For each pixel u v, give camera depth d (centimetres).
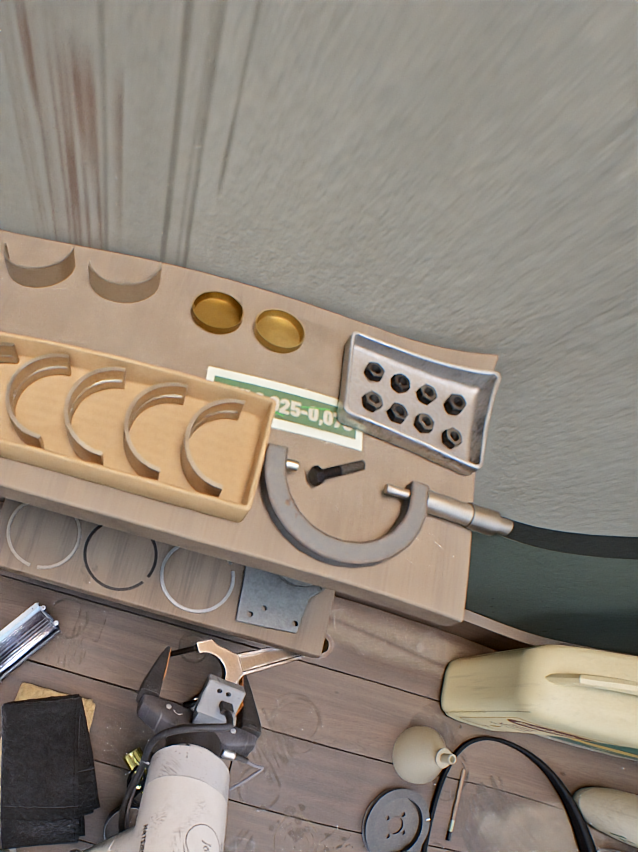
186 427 30.5
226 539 29.9
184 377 29.0
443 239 27.7
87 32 25.6
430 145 25.5
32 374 30.0
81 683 86.3
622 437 38.7
